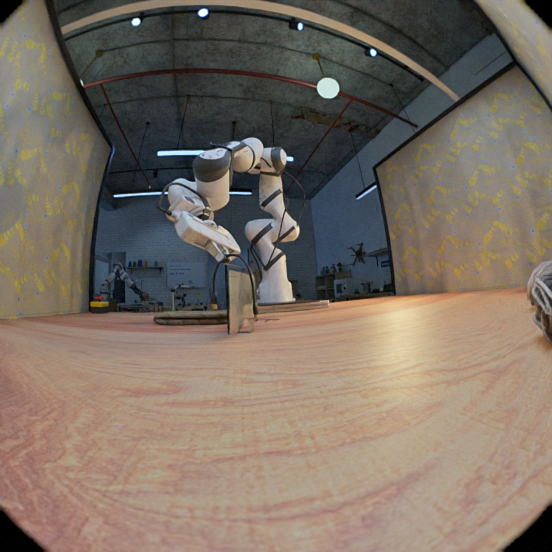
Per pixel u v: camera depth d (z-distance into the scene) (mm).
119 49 1057
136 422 91
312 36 1326
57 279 591
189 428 95
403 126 2316
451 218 871
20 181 327
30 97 229
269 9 366
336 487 51
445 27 741
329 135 3025
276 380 172
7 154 233
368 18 992
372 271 3338
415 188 1096
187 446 79
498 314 243
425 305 560
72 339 260
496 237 624
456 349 166
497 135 502
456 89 1321
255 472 64
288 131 2940
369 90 2008
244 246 5016
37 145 360
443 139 819
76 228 730
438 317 348
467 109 607
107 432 73
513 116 379
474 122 598
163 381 161
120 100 1765
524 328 140
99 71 1122
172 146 2984
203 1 300
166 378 169
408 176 1131
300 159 3736
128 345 277
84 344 244
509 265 565
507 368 89
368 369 173
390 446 68
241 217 5091
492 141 541
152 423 94
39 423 51
